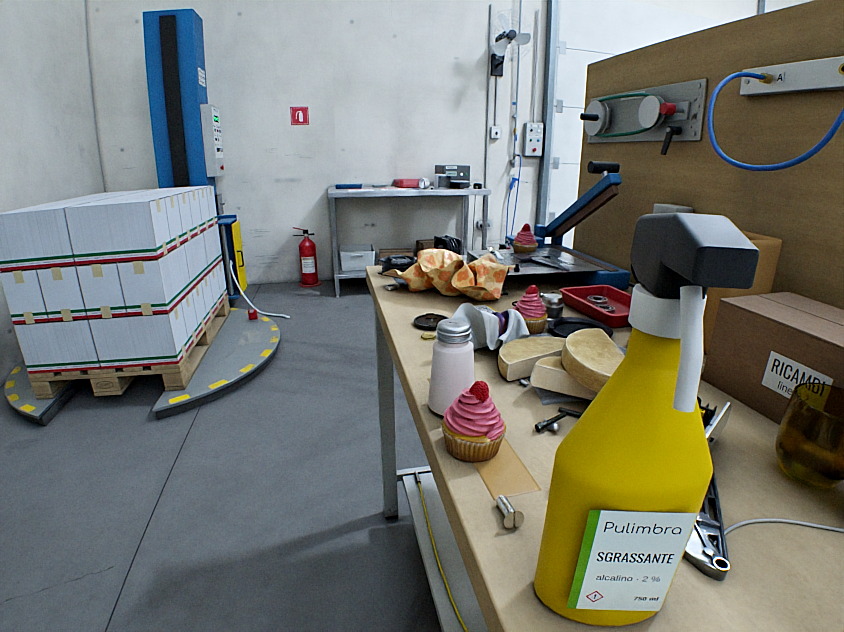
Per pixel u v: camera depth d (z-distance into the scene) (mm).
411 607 1134
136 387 2256
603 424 229
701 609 268
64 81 2896
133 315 1937
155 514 1411
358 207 4199
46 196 2740
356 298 3785
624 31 4073
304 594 1161
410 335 745
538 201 4535
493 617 286
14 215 1664
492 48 3961
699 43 776
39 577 1101
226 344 2646
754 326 502
